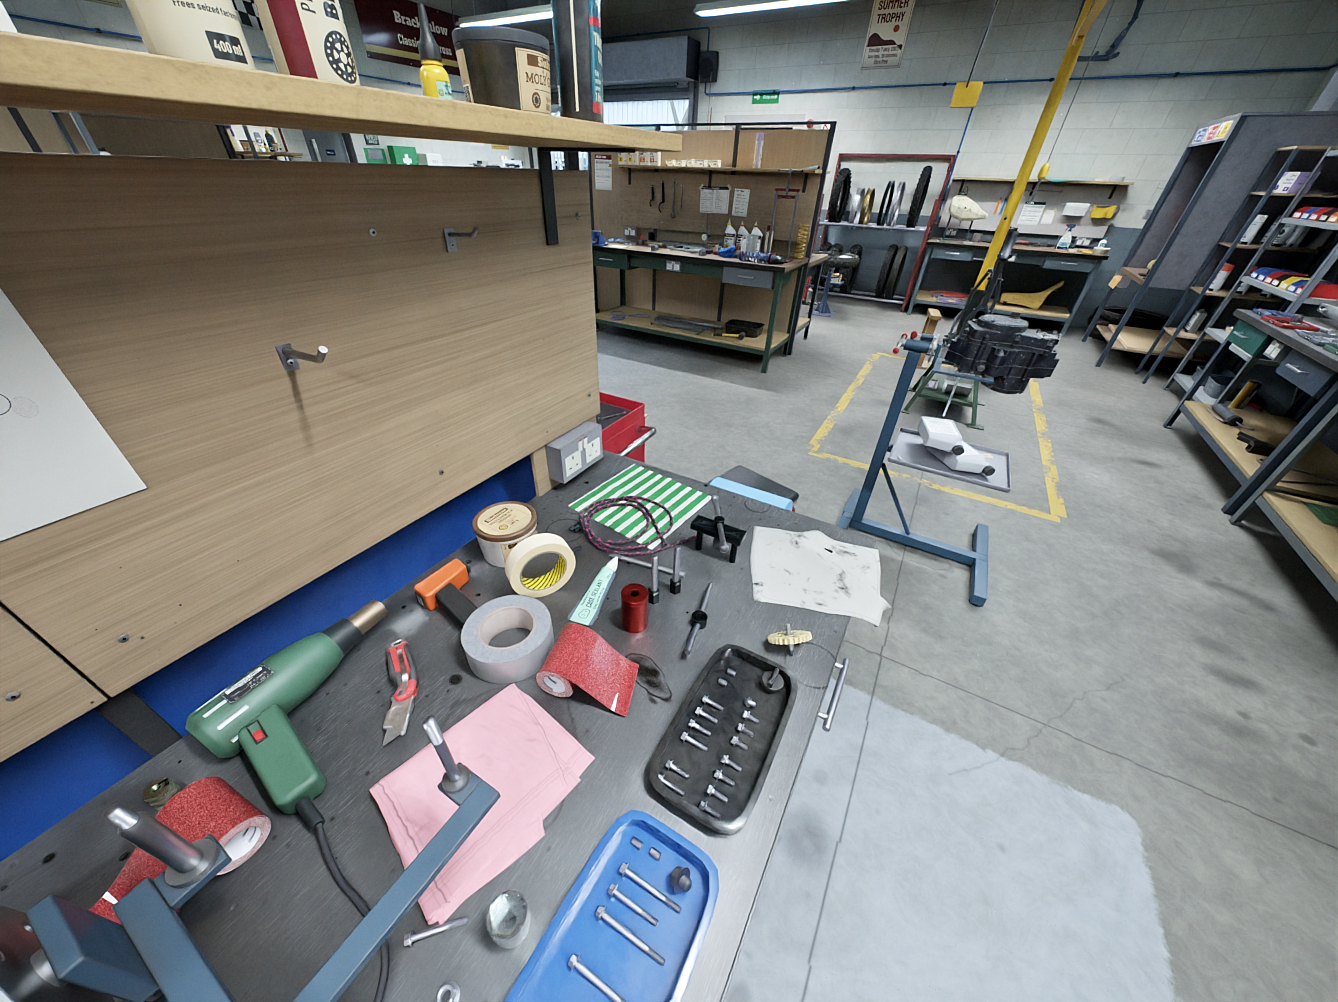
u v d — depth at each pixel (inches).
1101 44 193.96
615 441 58.59
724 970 17.09
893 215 256.08
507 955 17.26
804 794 55.06
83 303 15.99
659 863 19.56
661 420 136.90
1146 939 45.26
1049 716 63.98
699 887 18.93
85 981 11.08
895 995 41.69
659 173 179.70
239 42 14.33
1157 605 81.56
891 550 91.72
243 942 17.36
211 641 26.91
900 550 91.79
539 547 29.38
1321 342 96.58
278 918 17.93
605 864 19.48
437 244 25.92
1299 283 126.00
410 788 21.34
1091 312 235.18
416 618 29.95
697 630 29.02
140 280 16.93
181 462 19.51
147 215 16.59
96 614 18.75
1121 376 179.83
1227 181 150.79
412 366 26.93
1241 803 55.55
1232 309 176.46
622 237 201.66
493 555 33.17
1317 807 55.42
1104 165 209.52
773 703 25.63
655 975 16.83
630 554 35.21
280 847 19.78
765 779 21.64
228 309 19.26
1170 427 142.03
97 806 20.84
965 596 82.08
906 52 223.33
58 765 22.91
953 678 68.46
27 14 162.82
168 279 17.53
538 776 22.08
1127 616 79.28
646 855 19.77
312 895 18.52
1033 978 42.82
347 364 23.88
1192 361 190.40
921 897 47.44
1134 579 86.82
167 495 19.46
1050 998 41.80
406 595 31.52
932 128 231.59
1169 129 195.81
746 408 145.59
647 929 17.84
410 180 23.68
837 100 244.43
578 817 21.00
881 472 115.97
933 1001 41.45
